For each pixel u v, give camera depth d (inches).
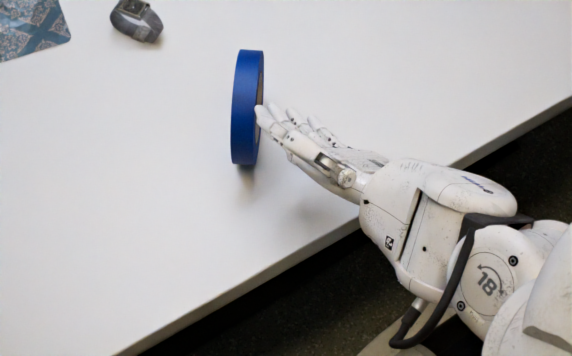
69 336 35.14
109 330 35.28
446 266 27.08
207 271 36.55
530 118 40.42
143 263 36.70
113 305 35.79
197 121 40.12
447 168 28.64
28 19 42.82
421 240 27.48
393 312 66.82
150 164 39.01
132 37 42.35
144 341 35.47
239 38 42.44
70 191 38.31
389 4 43.55
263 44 42.28
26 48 41.93
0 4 43.18
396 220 28.52
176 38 42.41
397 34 42.65
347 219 37.78
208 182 38.59
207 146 39.48
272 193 38.36
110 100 40.63
